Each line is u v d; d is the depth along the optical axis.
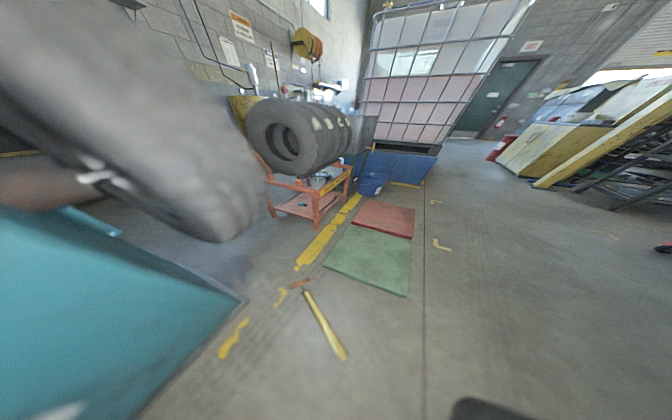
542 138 1.942
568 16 3.344
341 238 0.958
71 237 0.253
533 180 1.925
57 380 0.248
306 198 1.257
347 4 3.515
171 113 0.219
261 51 2.366
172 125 0.213
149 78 0.203
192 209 0.278
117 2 1.241
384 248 0.896
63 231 0.263
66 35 0.157
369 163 1.830
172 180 0.232
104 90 0.169
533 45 3.717
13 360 0.203
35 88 0.152
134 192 0.519
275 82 2.785
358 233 1.002
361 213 1.201
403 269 0.778
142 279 0.293
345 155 1.172
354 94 5.751
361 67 5.268
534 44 3.703
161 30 1.508
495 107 4.823
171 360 0.442
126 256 0.330
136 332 0.324
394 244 0.925
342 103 5.250
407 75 1.189
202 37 1.767
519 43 3.801
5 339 0.191
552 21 3.450
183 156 0.234
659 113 1.182
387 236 0.984
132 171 0.215
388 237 0.976
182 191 0.243
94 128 0.175
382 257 0.840
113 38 0.183
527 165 1.974
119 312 0.283
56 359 0.237
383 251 0.876
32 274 0.188
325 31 3.293
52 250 0.193
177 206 0.273
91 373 0.285
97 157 0.451
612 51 3.434
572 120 1.969
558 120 2.261
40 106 0.165
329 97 4.431
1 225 0.163
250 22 2.096
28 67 0.143
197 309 0.446
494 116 4.905
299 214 1.060
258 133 0.677
